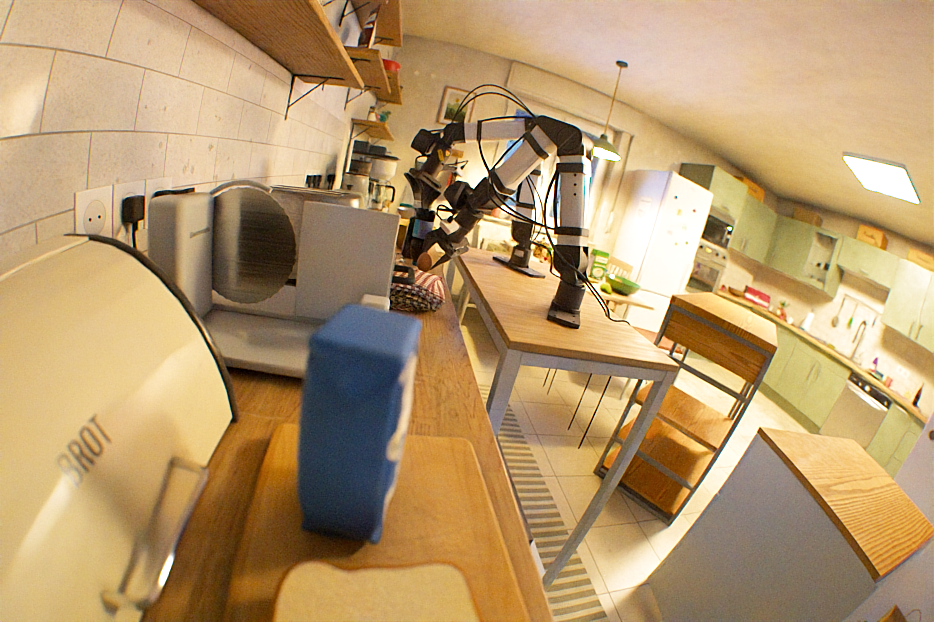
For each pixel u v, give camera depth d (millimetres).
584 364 641
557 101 3038
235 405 315
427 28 2384
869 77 750
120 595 100
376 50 1079
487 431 425
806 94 1319
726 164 3583
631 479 1705
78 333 145
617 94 2952
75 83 167
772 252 3755
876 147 1236
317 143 1371
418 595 173
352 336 189
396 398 187
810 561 569
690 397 1778
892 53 480
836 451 856
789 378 3208
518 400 2310
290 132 1016
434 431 402
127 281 208
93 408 139
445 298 840
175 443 209
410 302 707
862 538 464
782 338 3364
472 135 980
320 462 191
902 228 1924
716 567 892
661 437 1770
